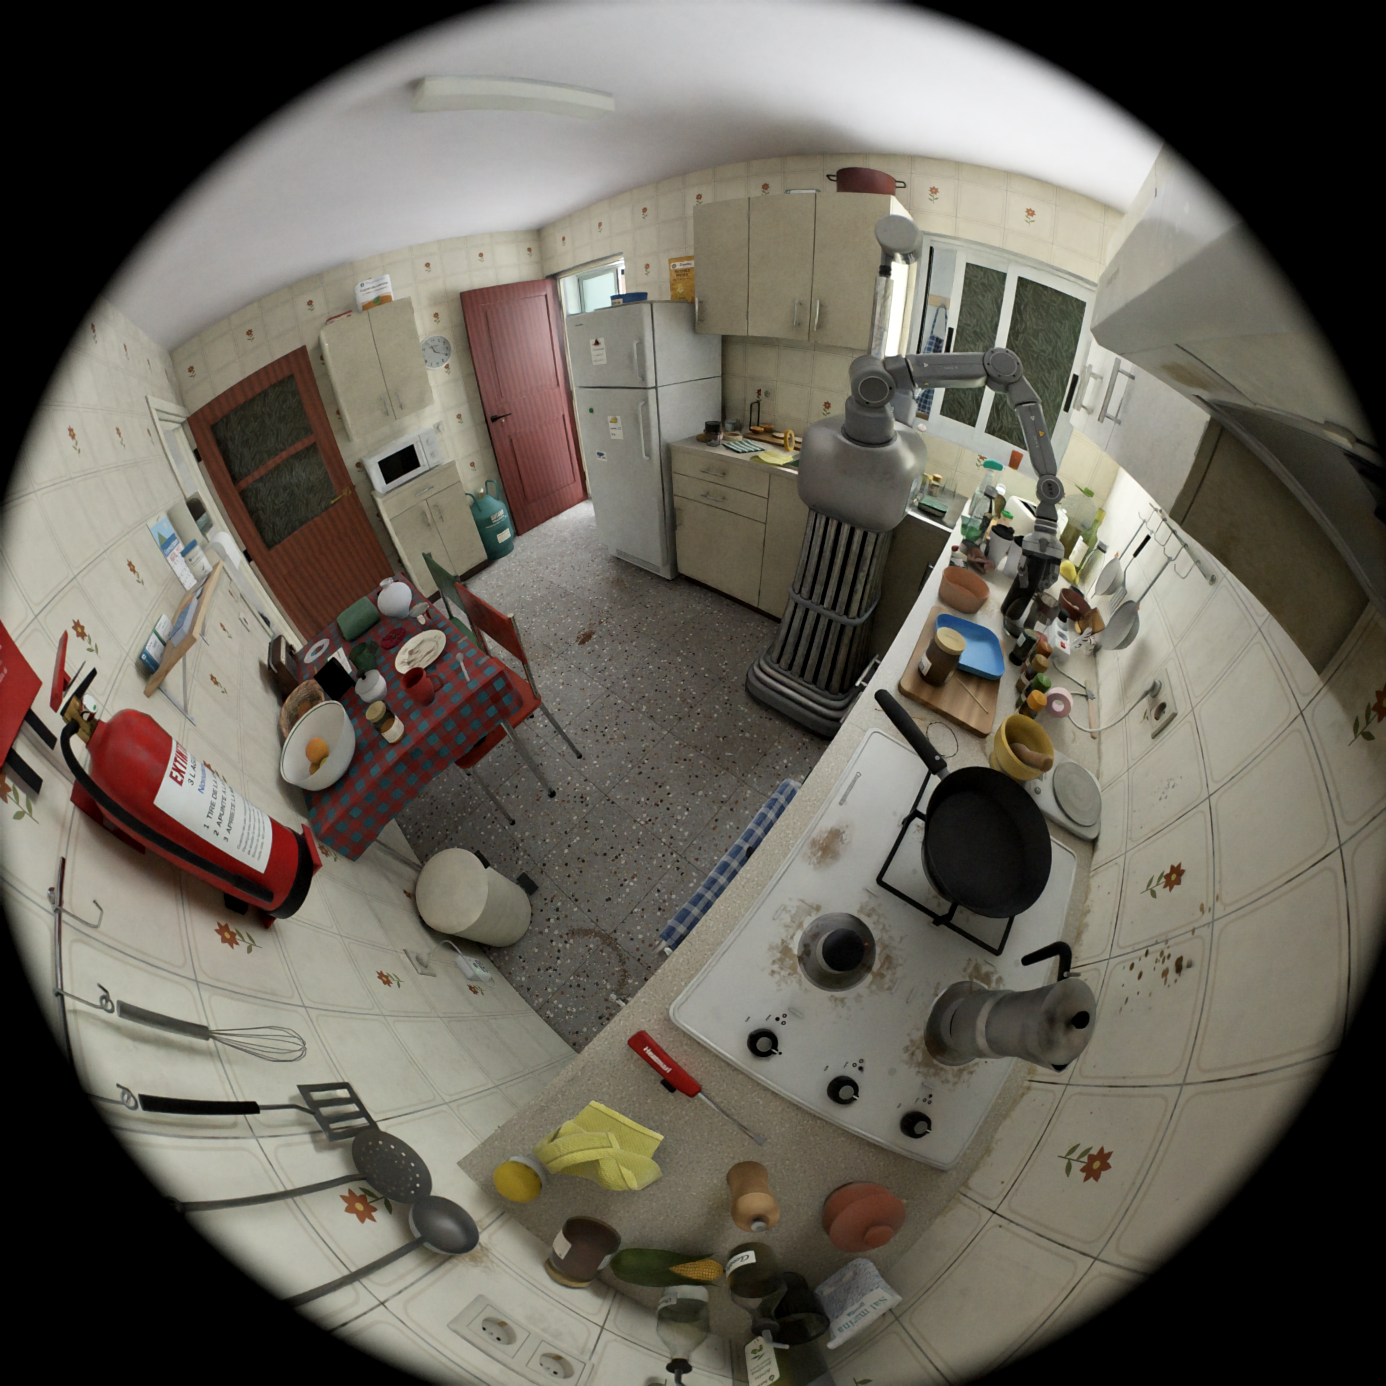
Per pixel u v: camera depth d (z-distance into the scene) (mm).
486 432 2357
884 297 647
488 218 1029
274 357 839
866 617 1376
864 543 1148
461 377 1933
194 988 127
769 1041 383
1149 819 390
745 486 1702
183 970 126
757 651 2112
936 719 728
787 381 1660
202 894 234
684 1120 344
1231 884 160
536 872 1409
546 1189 256
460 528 2336
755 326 1275
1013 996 297
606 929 1286
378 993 495
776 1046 381
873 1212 188
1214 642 319
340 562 1867
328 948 462
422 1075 394
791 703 1724
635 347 1337
